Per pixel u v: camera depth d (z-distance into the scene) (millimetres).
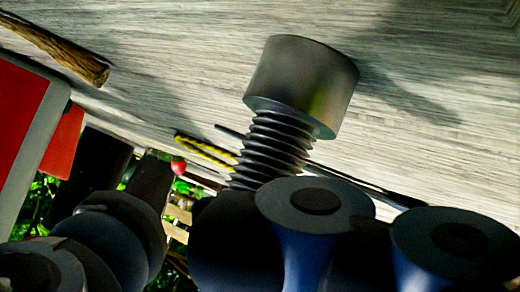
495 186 214
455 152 192
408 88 149
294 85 142
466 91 133
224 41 177
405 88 150
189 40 192
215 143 459
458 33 106
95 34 241
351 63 147
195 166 838
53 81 430
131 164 4835
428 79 136
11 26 271
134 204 115
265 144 144
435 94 144
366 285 77
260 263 82
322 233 80
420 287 71
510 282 68
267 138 145
